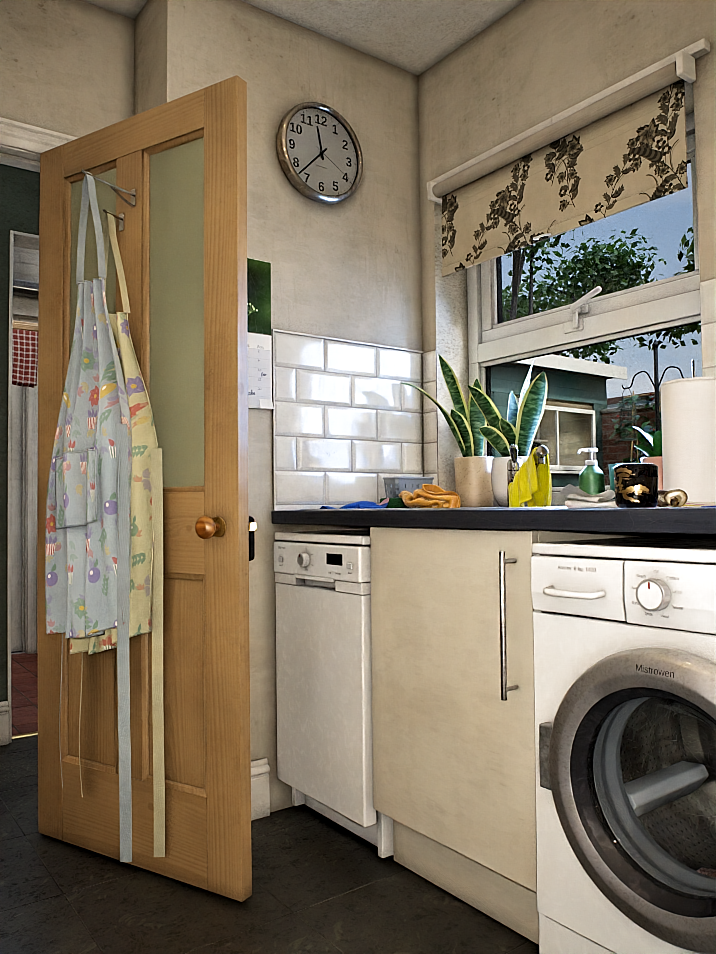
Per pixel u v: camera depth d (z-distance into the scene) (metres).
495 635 1.565
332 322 2.446
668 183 1.867
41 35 2.195
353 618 1.932
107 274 2.023
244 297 1.787
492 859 1.563
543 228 2.196
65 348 2.093
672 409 1.677
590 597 1.316
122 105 2.335
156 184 1.936
